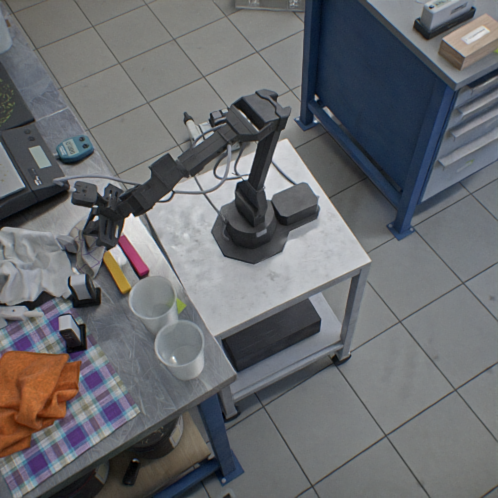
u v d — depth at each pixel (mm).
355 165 2757
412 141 2249
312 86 2683
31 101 1783
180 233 1730
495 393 2233
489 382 2253
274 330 2032
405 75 2103
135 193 1321
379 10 1950
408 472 2111
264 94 1383
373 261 2512
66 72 3100
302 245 1697
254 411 2228
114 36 3217
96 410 1331
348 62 2378
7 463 1286
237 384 2051
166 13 3291
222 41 3175
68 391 1329
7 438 1284
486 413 2199
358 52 2287
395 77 2157
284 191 1723
